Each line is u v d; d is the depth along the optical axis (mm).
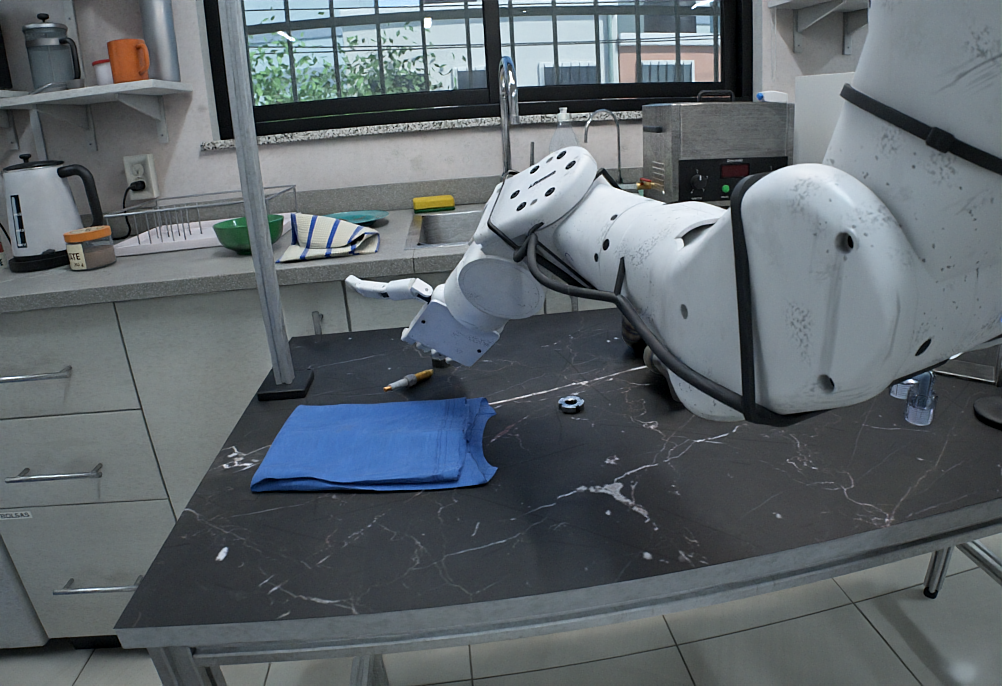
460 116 1613
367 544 459
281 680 1195
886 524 436
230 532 473
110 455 1071
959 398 616
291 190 1550
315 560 441
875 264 178
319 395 726
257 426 653
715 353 259
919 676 1093
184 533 471
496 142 1593
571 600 407
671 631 1296
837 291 191
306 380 741
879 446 543
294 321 1049
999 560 1104
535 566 429
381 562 439
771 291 220
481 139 1585
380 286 633
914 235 182
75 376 1018
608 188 443
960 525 448
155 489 1104
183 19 1387
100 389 1032
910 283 177
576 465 557
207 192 1518
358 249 1084
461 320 574
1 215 1444
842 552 434
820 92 1321
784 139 1270
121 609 1172
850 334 190
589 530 466
